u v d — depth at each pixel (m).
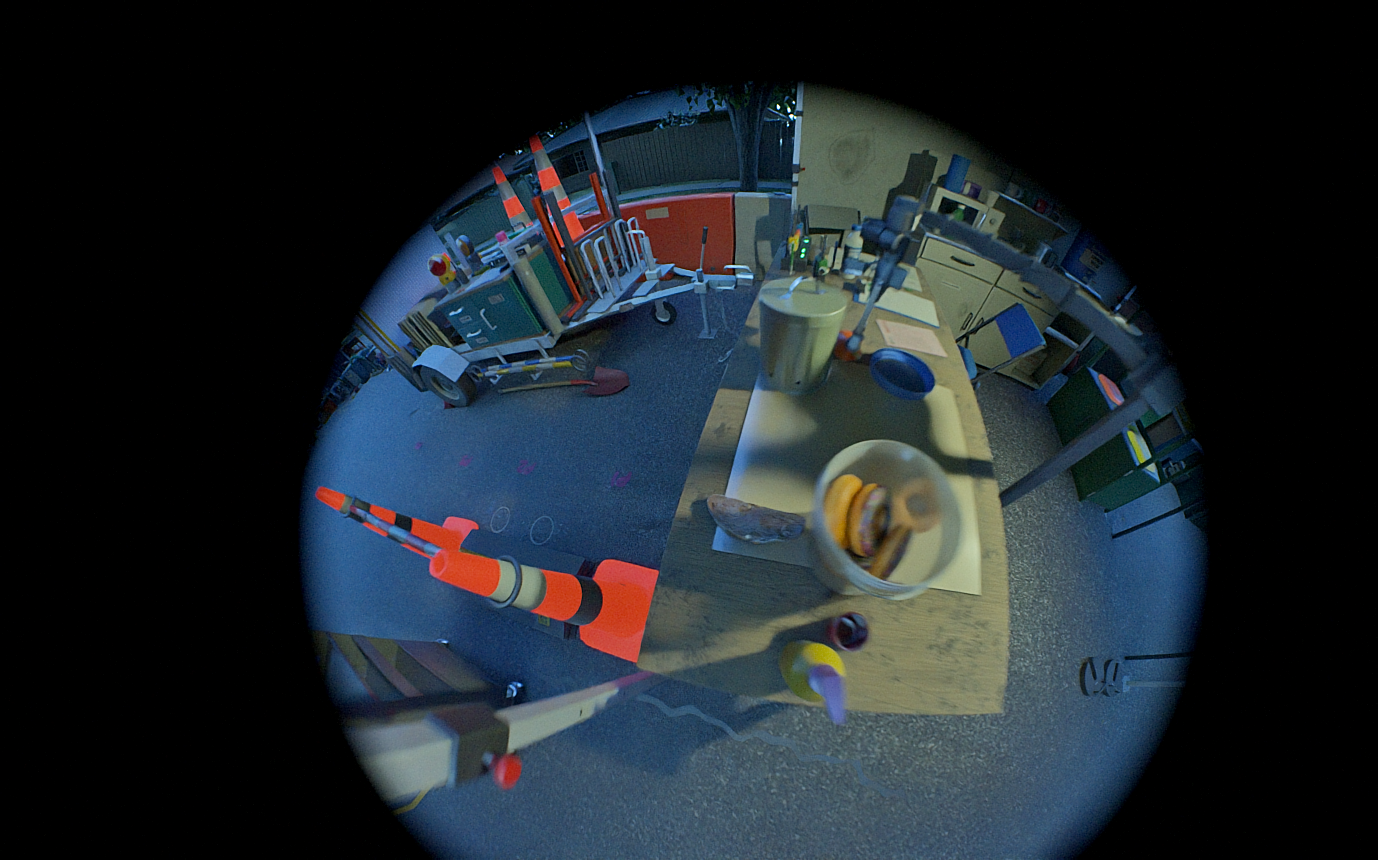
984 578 0.475
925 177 0.896
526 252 0.929
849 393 0.618
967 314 1.380
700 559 0.494
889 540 0.360
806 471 0.546
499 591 0.469
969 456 0.568
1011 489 0.649
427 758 0.102
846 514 0.410
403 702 0.458
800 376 0.565
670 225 1.706
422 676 0.729
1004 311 0.923
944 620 0.452
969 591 0.465
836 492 0.345
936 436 0.581
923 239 1.055
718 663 0.438
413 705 0.492
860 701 0.413
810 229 1.522
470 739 0.142
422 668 0.741
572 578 0.736
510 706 0.921
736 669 0.435
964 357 1.155
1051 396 1.597
